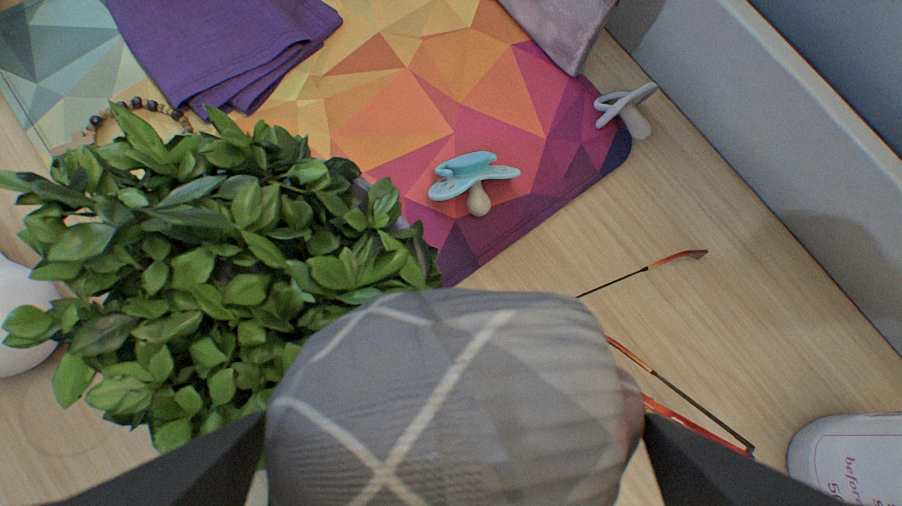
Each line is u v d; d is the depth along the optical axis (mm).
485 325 108
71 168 197
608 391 107
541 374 103
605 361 110
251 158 224
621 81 421
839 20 325
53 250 174
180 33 365
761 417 357
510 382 101
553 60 411
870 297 372
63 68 370
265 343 189
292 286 195
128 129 200
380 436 96
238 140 202
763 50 334
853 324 384
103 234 180
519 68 410
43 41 374
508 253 370
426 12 416
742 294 381
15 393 312
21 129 357
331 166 245
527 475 98
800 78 328
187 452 102
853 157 326
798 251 395
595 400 105
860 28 318
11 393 311
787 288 386
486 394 100
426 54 405
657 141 409
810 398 364
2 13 377
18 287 282
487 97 400
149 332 177
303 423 103
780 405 361
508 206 377
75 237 176
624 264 377
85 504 82
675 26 377
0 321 271
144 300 182
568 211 384
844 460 303
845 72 340
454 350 103
